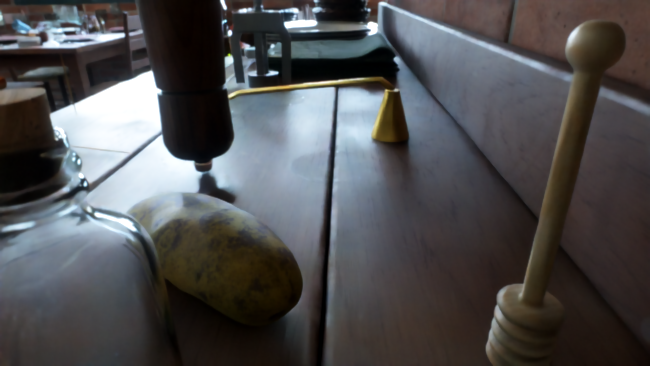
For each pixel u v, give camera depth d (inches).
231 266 5.69
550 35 10.41
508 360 5.25
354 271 7.45
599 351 5.72
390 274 7.36
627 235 6.02
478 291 6.91
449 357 5.68
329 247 8.32
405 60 28.06
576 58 3.80
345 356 5.72
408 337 6.02
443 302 6.68
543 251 4.74
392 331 6.13
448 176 11.15
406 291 6.94
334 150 13.54
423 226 8.83
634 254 5.86
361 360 5.66
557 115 8.05
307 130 14.95
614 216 6.31
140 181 11.11
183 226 6.35
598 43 3.63
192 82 9.72
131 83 23.23
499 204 9.68
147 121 16.30
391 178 11.08
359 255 7.90
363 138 14.08
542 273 4.85
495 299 6.73
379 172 11.46
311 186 10.69
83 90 97.18
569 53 3.86
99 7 133.78
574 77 3.98
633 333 5.89
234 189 10.59
